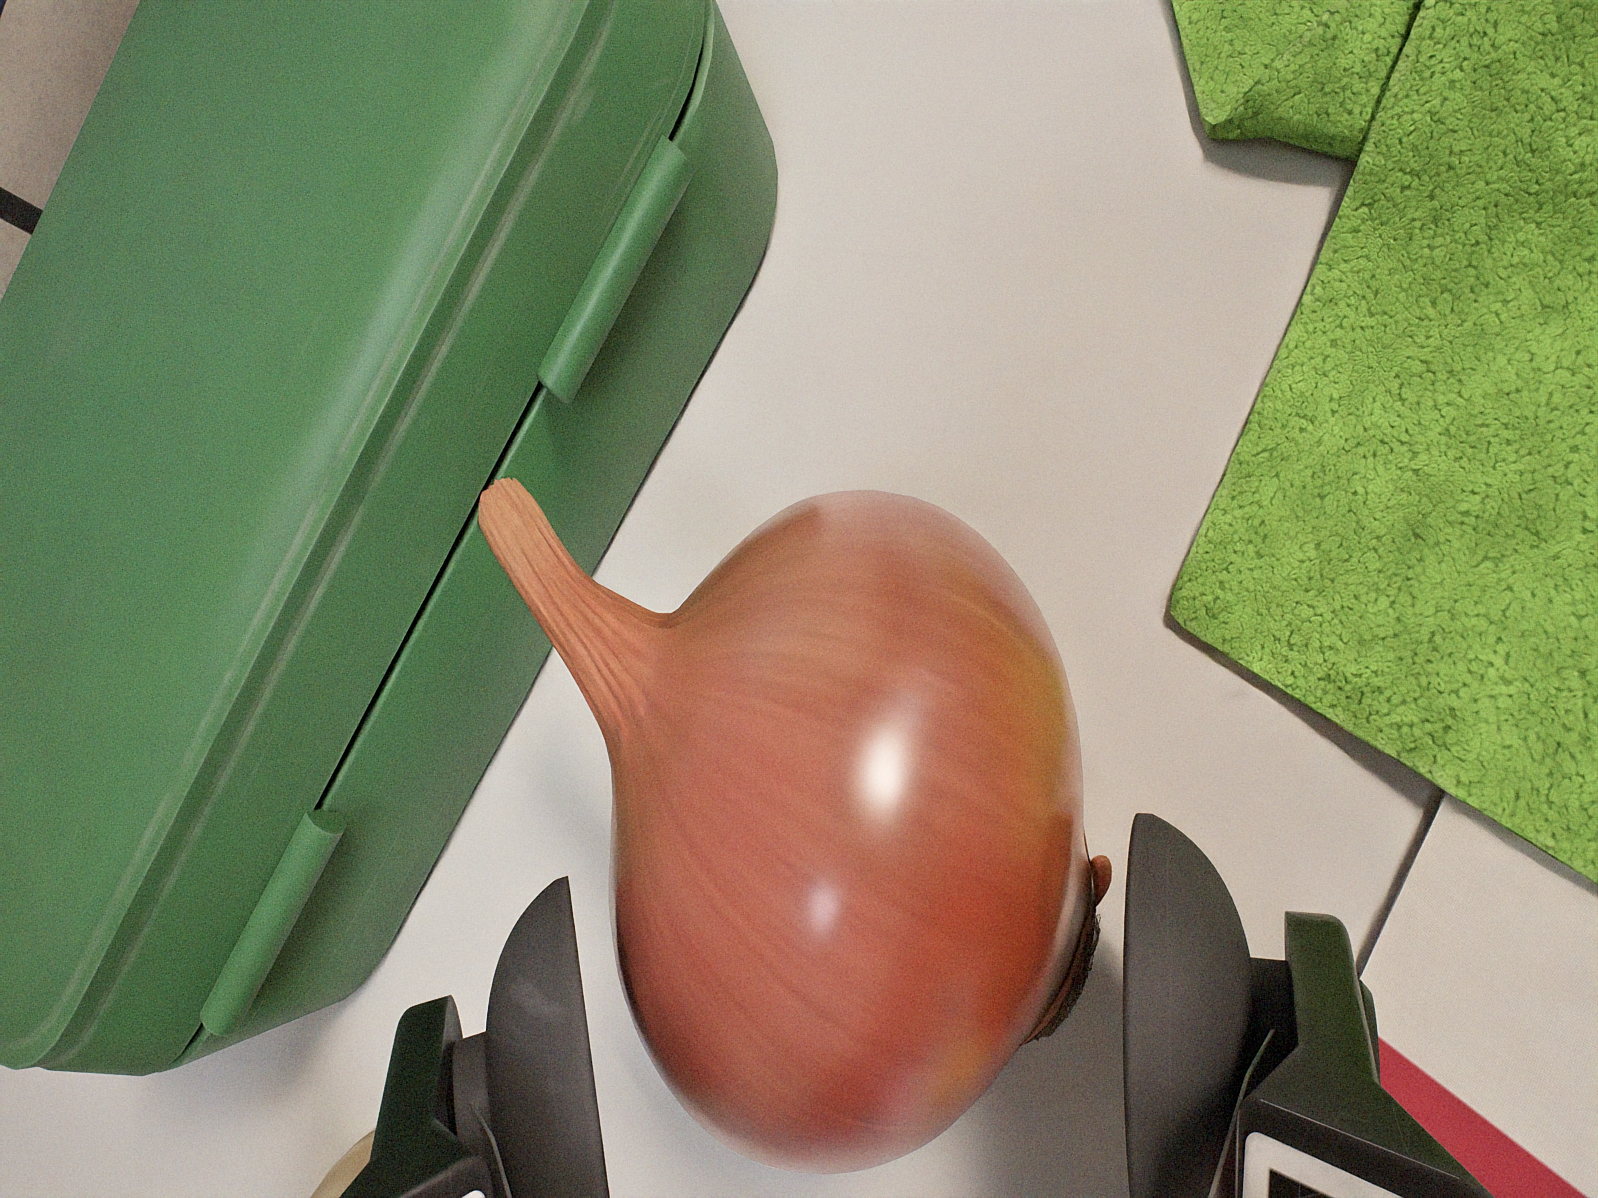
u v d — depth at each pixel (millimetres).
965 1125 158
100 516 179
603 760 207
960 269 186
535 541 137
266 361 162
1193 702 153
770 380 203
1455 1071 127
